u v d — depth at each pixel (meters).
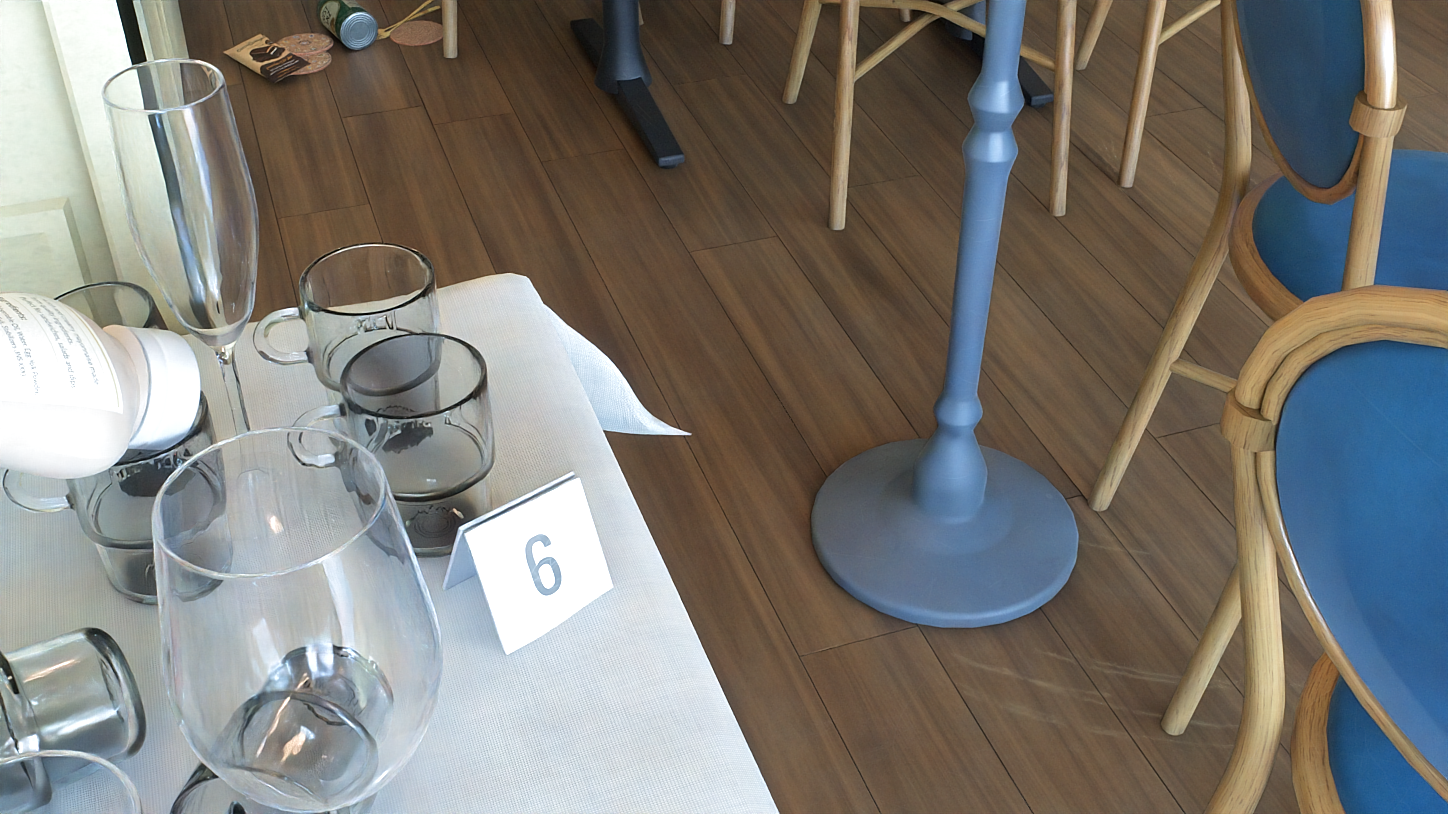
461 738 0.665
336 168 2.521
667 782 0.643
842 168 2.343
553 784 0.646
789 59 2.844
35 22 0.834
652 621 0.713
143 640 0.708
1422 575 0.795
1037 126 2.654
